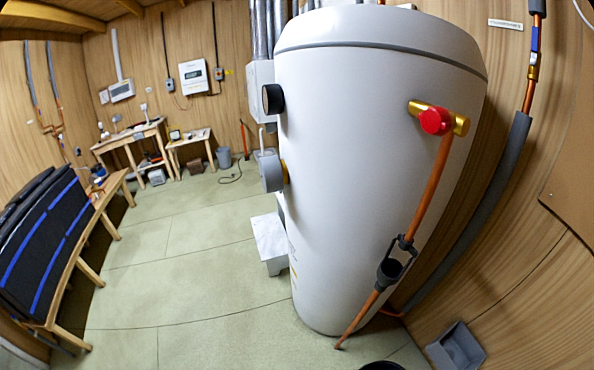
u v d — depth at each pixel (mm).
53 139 904
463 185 505
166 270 1240
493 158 378
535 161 248
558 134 164
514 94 255
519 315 279
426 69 189
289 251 699
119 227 1594
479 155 424
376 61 206
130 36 1353
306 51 251
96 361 521
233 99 2472
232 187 2175
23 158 512
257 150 3002
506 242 362
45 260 467
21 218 339
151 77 1823
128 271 1176
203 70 1974
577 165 122
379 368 635
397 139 259
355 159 303
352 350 832
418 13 159
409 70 197
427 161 269
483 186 430
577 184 128
